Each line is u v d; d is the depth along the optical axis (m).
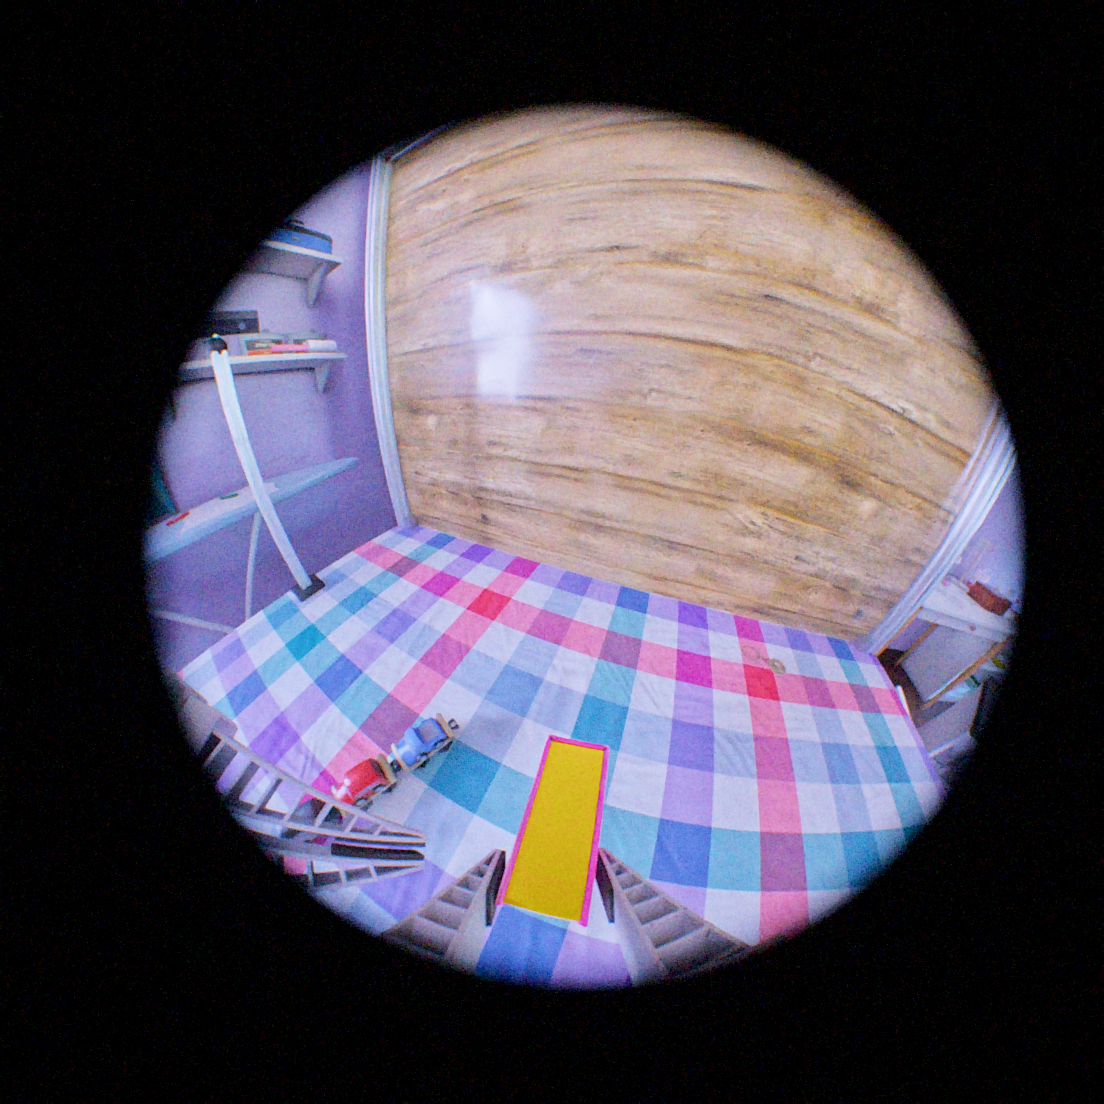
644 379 0.302
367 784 0.132
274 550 0.629
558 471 0.411
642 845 0.150
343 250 0.445
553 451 0.396
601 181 0.165
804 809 0.155
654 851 0.145
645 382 0.303
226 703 0.144
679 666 0.336
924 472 0.202
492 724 0.244
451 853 0.127
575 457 0.390
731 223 0.160
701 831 0.157
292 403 0.563
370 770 0.141
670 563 0.429
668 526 0.398
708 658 0.349
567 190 0.179
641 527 0.414
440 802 0.163
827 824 0.134
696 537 0.391
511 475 0.442
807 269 0.158
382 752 0.186
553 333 0.301
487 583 0.450
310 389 0.607
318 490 0.770
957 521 0.193
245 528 0.509
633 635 0.383
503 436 0.408
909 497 0.227
